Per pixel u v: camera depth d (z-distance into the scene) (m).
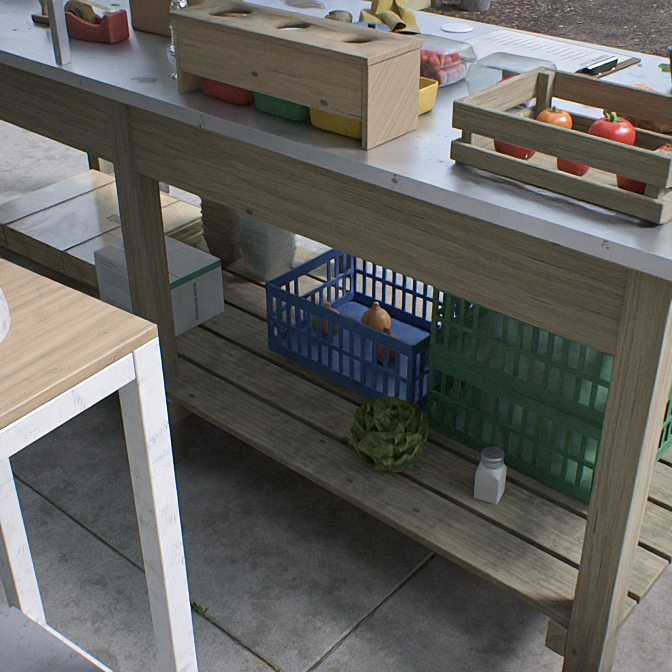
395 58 1.391
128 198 1.859
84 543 1.984
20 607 1.566
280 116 1.538
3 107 2.054
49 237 2.533
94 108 1.833
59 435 2.292
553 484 1.776
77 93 1.851
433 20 2.060
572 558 1.630
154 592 1.266
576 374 1.645
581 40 5.222
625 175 1.187
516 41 1.896
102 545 1.979
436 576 1.898
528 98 1.444
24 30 2.016
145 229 1.888
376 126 1.411
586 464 1.705
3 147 3.916
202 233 2.560
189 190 1.738
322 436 1.920
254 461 2.204
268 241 2.665
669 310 1.180
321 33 1.454
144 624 1.801
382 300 2.313
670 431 1.915
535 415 1.963
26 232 2.560
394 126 1.445
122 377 1.058
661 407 1.291
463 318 1.761
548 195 1.272
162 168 1.766
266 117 1.542
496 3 5.960
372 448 1.763
